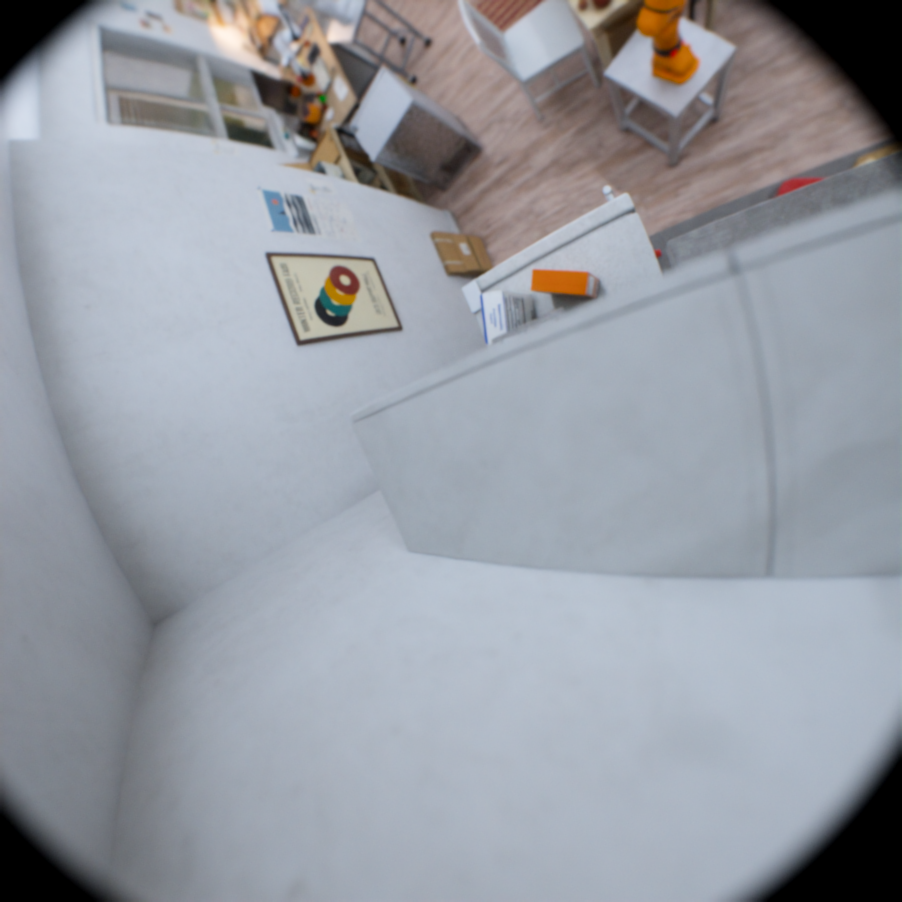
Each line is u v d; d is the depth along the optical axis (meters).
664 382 0.235
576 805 0.134
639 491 0.286
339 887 0.115
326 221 1.356
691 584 0.264
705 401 0.216
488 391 0.368
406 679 0.308
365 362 1.420
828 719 0.095
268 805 0.182
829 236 0.113
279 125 1.910
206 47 1.367
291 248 1.203
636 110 1.165
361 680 0.325
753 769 0.101
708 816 0.093
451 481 0.473
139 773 0.218
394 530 0.804
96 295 0.665
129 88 1.087
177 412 0.835
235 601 0.684
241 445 0.976
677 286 0.200
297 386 1.160
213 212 0.952
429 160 1.799
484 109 1.684
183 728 0.290
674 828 0.096
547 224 1.845
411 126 1.456
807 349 0.148
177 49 1.239
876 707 0.080
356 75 1.962
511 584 0.412
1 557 0.224
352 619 0.465
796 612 0.168
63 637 0.275
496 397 0.364
